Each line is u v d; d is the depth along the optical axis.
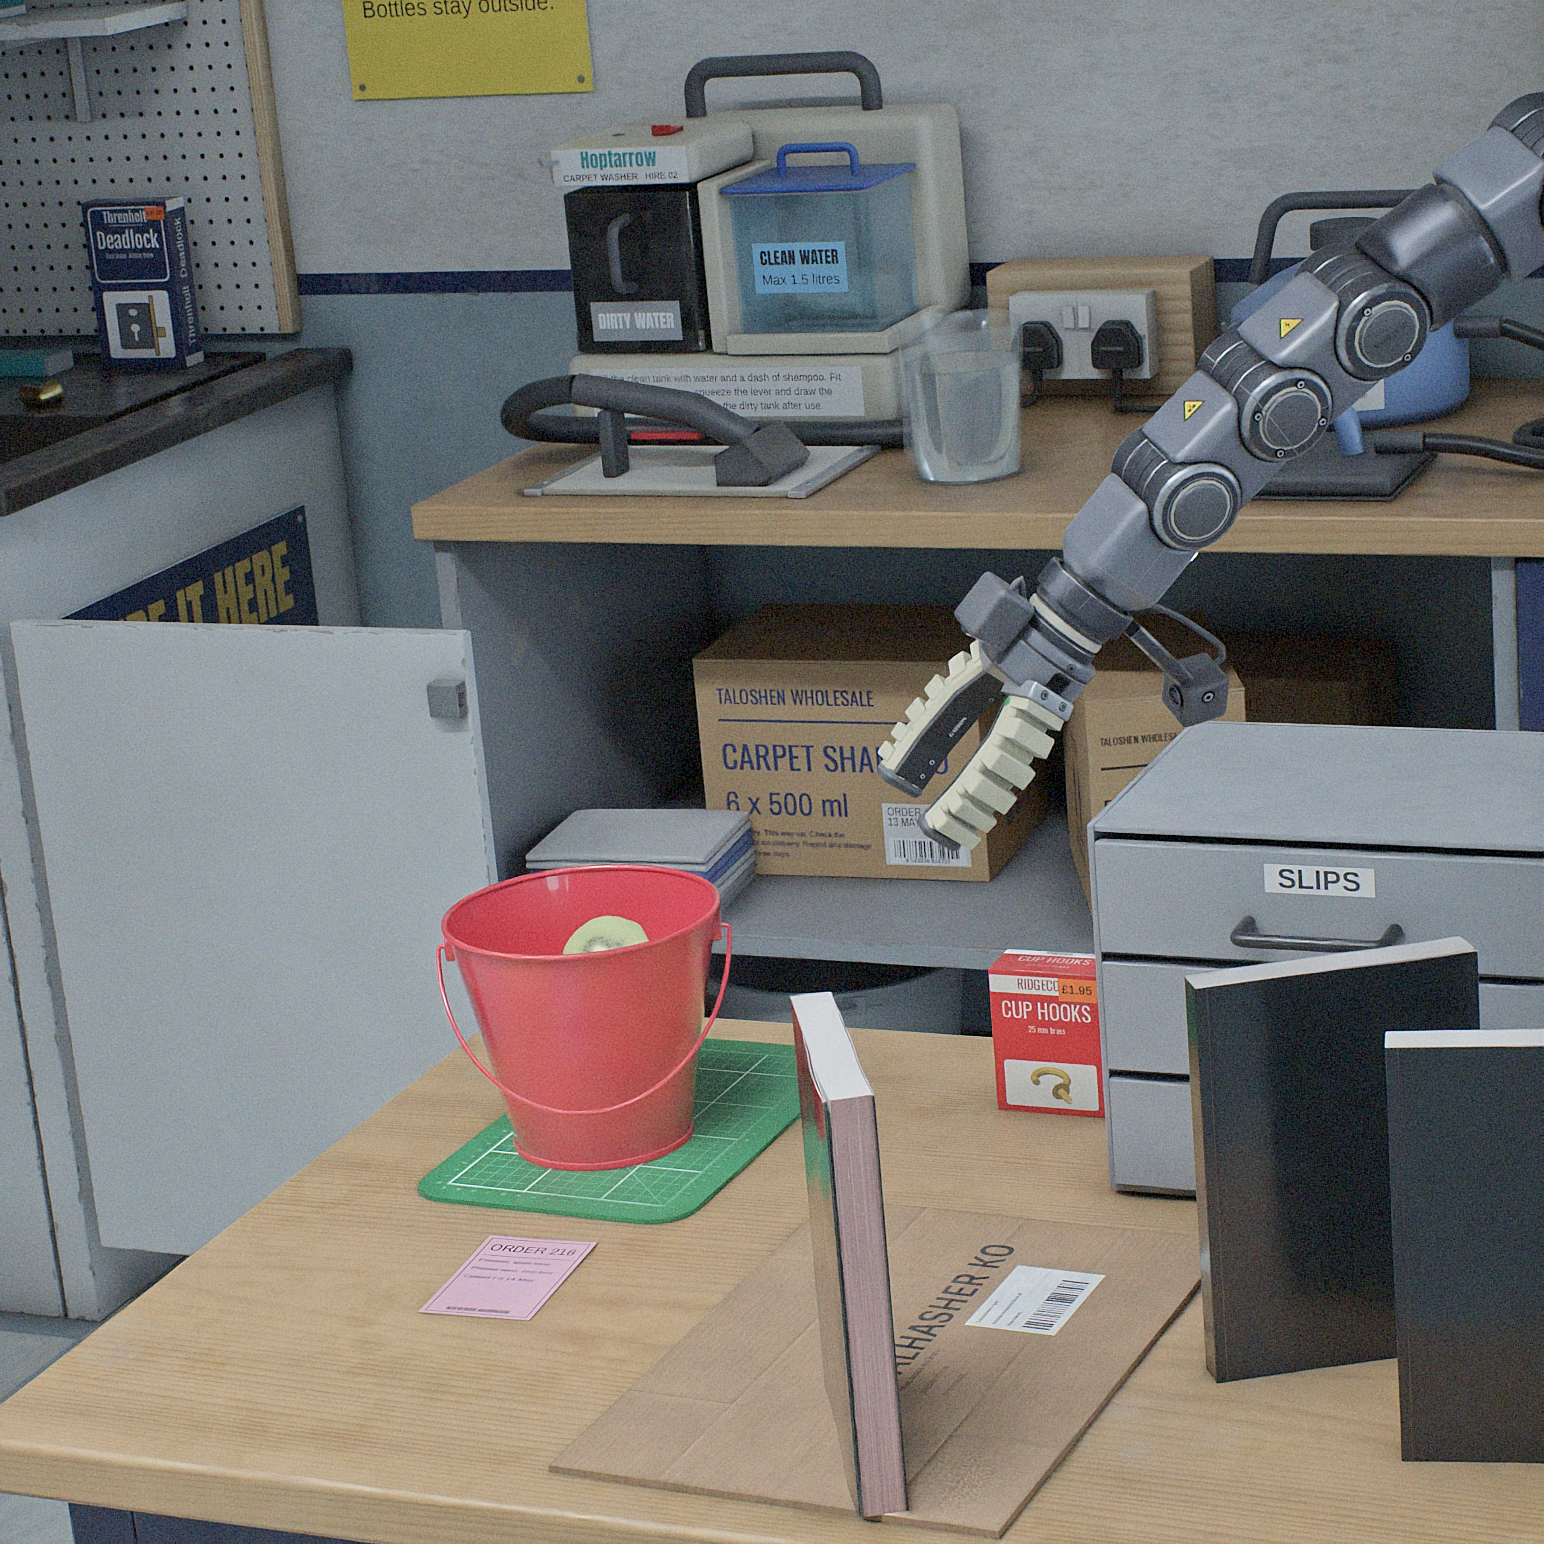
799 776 3.802
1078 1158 2.156
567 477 3.664
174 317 4.238
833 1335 1.770
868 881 3.802
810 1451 1.825
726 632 4.220
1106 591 1.676
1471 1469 1.760
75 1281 3.941
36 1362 3.863
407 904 3.608
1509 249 1.650
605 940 2.221
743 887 3.811
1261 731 2.180
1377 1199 1.852
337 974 3.664
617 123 4.085
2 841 3.805
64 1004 3.862
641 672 4.055
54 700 3.697
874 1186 1.711
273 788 3.628
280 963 3.686
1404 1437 1.769
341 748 3.583
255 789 3.636
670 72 4.043
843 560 4.137
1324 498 3.329
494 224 4.180
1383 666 3.847
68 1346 3.894
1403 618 3.907
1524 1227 1.726
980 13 3.889
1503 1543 1.691
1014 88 3.899
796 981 4.043
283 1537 1.904
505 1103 2.211
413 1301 2.042
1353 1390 1.848
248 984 3.709
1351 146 3.780
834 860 3.818
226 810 3.657
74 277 4.390
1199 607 3.991
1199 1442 1.809
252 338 4.345
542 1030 2.151
